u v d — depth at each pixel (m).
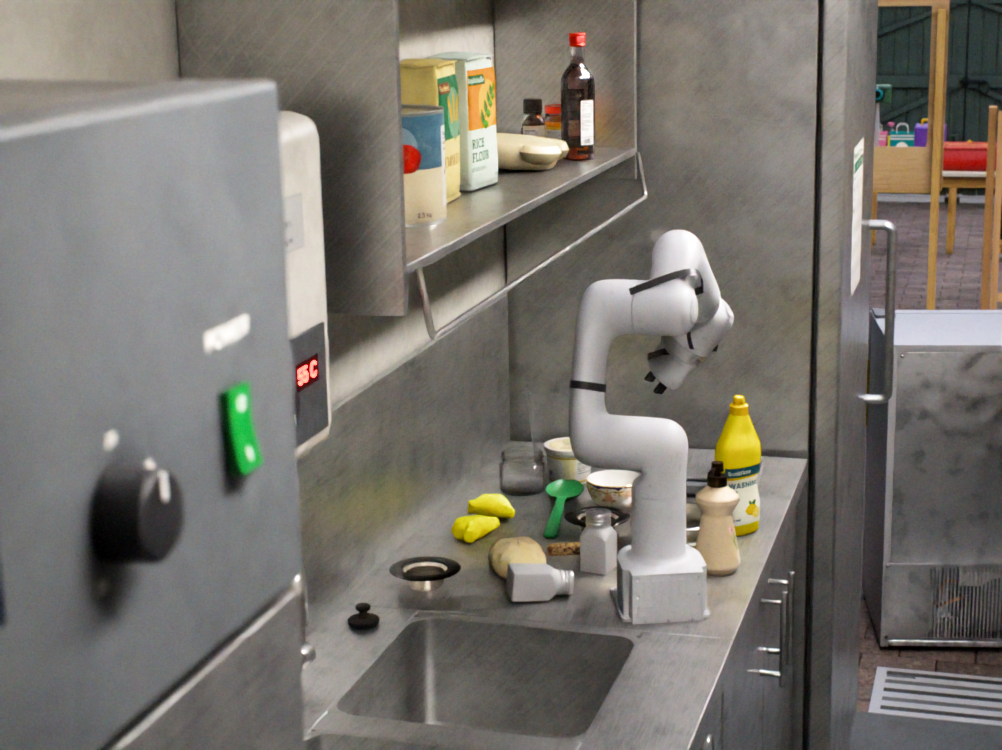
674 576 2.419
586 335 2.459
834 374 3.193
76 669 0.657
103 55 1.820
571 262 3.286
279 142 0.818
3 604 0.606
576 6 3.130
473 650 2.465
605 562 2.621
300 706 0.886
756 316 3.208
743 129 3.135
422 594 2.563
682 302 2.423
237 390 0.774
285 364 0.837
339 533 2.511
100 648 0.674
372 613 2.467
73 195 0.639
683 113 3.159
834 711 3.429
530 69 3.181
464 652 2.470
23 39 1.671
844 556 3.492
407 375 2.769
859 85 3.318
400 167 1.939
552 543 2.733
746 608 2.485
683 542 2.468
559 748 2.053
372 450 2.629
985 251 7.892
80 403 0.651
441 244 2.113
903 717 4.162
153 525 0.666
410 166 2.234
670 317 2.425
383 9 1.900
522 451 3.301
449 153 2.446
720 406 3.268
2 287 0.597
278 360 0.829
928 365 4.390
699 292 2.502
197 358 0.745
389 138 1.933
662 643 2.362
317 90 1.944
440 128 2.266
